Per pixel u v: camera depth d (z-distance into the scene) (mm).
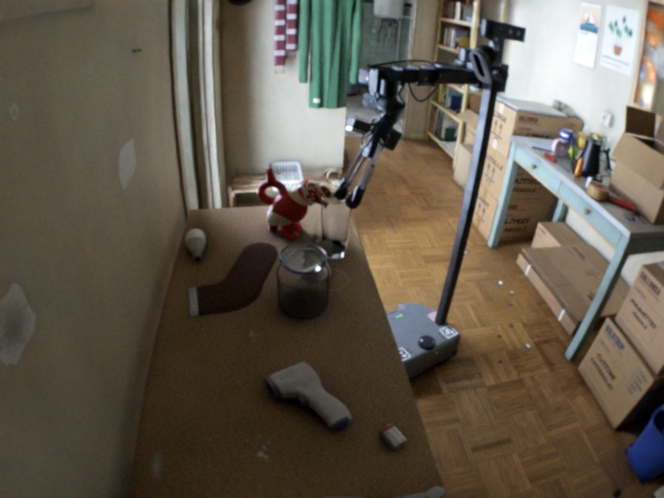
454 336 1700
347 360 823
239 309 934
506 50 3052
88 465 454
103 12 548
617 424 1361
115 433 583
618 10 1689
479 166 1347
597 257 2145
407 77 1052
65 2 408
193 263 1070
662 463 1025
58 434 395
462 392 1631
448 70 1103
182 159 1258
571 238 2364
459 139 3494
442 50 3815
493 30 976
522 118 2193
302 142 2543
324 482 590
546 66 2553
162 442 621
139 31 758
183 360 790
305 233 1221
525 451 1357
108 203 665
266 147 2526
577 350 1716
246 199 2702
